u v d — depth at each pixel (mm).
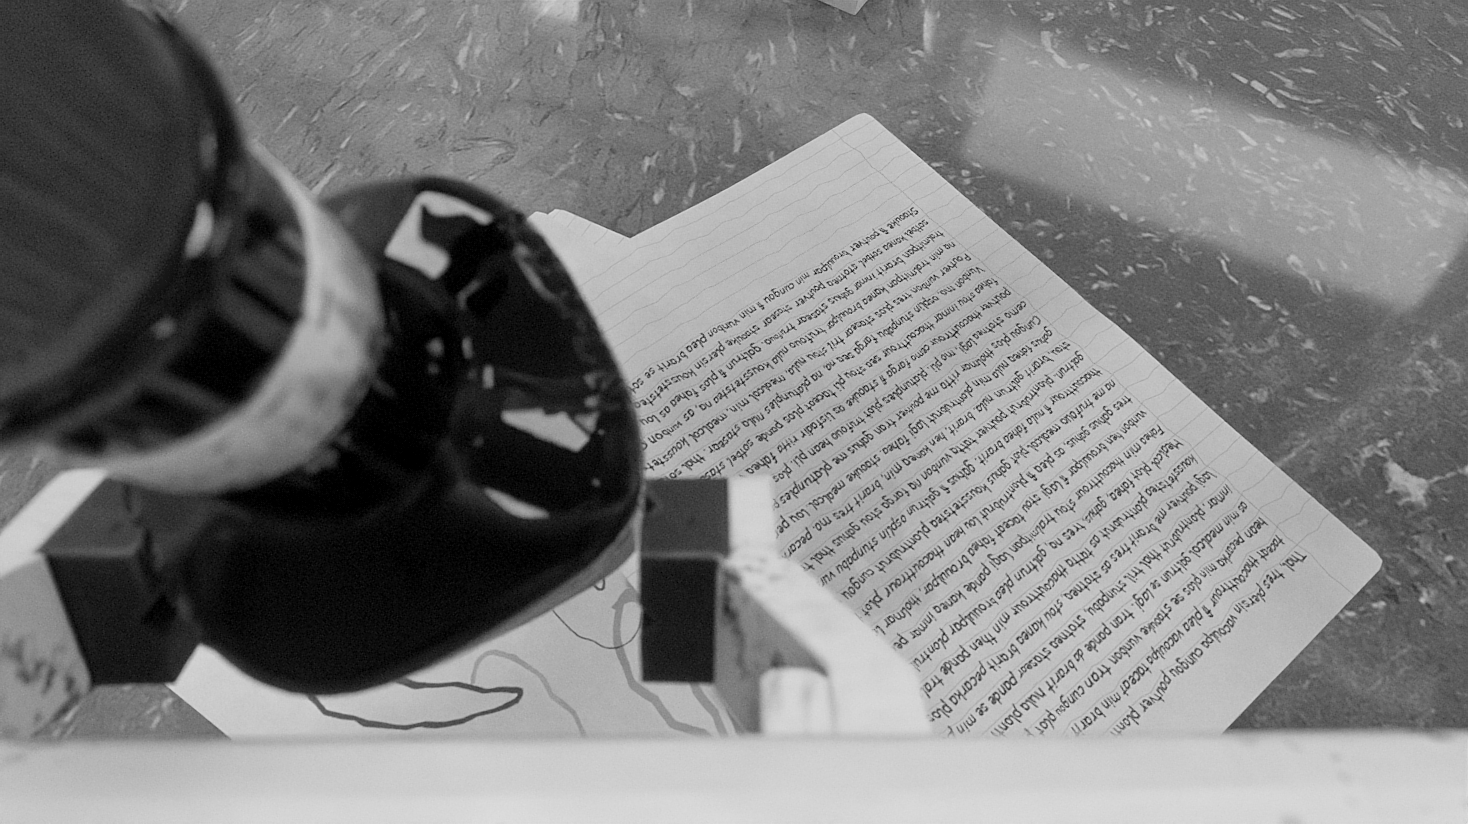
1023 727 324
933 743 72
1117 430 382
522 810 65
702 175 443
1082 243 431
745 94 470
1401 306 420
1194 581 352
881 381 388
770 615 95
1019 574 351
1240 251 432
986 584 348
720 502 111
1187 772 70
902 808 66
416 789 66
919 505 362
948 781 68
